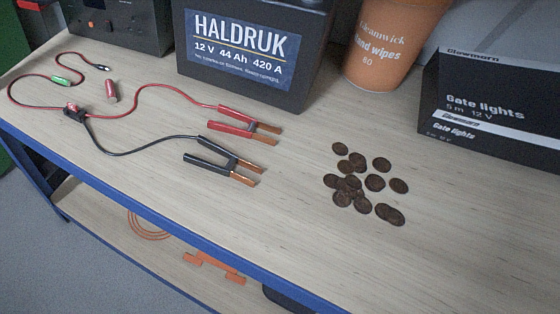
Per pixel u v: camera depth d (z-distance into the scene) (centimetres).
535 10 34.5
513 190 29.3
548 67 34.6
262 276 29.1
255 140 39.7
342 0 46.9
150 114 45.6
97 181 38.9
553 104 30.7
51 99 51.2
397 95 41.2
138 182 37.7
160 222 35.4
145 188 37.0
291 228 30.7
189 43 44.8
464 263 25.4
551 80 33.1
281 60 37.1
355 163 34.5
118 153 40.9
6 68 90.0
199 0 38.7
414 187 31.2
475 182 30.5
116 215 77.3
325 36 35.2
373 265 26.5
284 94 40.3
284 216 31.8
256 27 36.3
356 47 41.0
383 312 23.8
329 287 25.9
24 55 94.0
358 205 30.8
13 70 59.4
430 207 29.3
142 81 51.2
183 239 35.0
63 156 42.2
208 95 46.8
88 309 71.5
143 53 56.9
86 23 59.5
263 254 29.3
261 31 36.2
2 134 63.7
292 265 28.0
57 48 62.6
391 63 37.9
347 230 29.4
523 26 35.8
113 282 75.9
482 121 30.5
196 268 65.1
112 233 73.9
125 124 44.9
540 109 30.5
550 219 27.1
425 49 43.7
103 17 55.5
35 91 53.4
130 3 49.4
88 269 79.1
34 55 62.1
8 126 49.0
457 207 28.9
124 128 44.4
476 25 38.2
